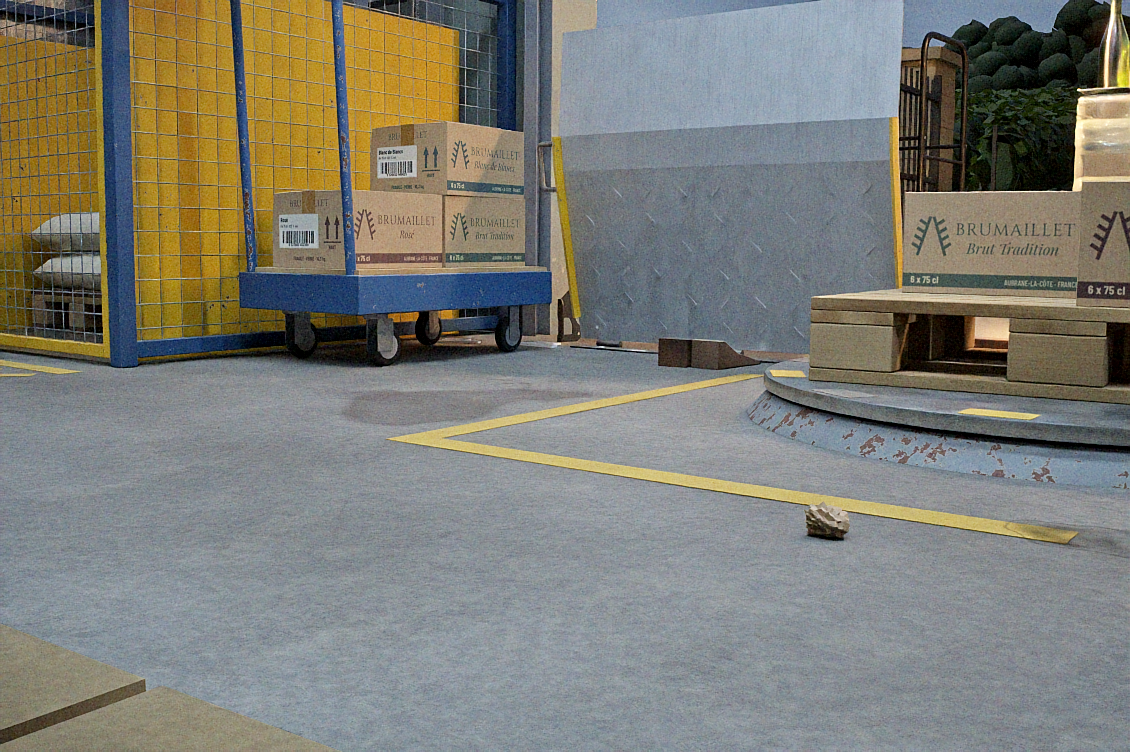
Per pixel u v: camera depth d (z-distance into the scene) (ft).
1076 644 2.813
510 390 7.694
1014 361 5.711
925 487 4.681
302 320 9.622
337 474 4.851
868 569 3.483
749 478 4.846
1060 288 6.481
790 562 3.558
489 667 2.650
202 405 6.848
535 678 2.585
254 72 9.710
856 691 2.519
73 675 0.773
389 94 11.005
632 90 10.012
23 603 3.056
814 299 6.265
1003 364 6.594
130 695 0.761
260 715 2.357
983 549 3.717
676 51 9.728
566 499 4.419
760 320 9.799
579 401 7.181
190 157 9.540
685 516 4.160
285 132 10.333
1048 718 2.364
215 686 2.506
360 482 4.693
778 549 3.712
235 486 4.590
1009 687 2.536
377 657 2.704
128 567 3.419
